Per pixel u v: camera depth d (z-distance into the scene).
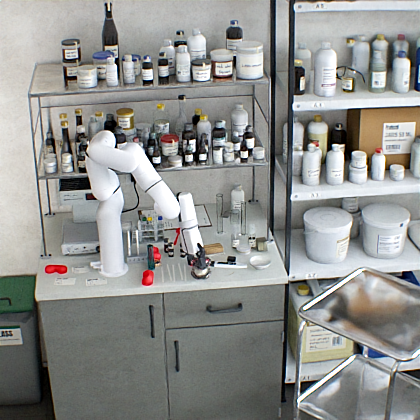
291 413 4.168
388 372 3.700
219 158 3.684
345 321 3.277
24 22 3.772
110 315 3.582
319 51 3.584
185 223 3.503
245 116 3.830
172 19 3.841
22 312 3.999
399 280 3.523
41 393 4.272
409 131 3.891
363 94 3.672
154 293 3.558
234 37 3.725
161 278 3.593
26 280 4.219
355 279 3.553
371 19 3.933
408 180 3.861
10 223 4.180
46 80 3.610
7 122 3.962
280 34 3.922
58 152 3.842
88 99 3.958
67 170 3.633
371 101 3.625
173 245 3.735
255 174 4.207
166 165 3.682
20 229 4.200
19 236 4.215
